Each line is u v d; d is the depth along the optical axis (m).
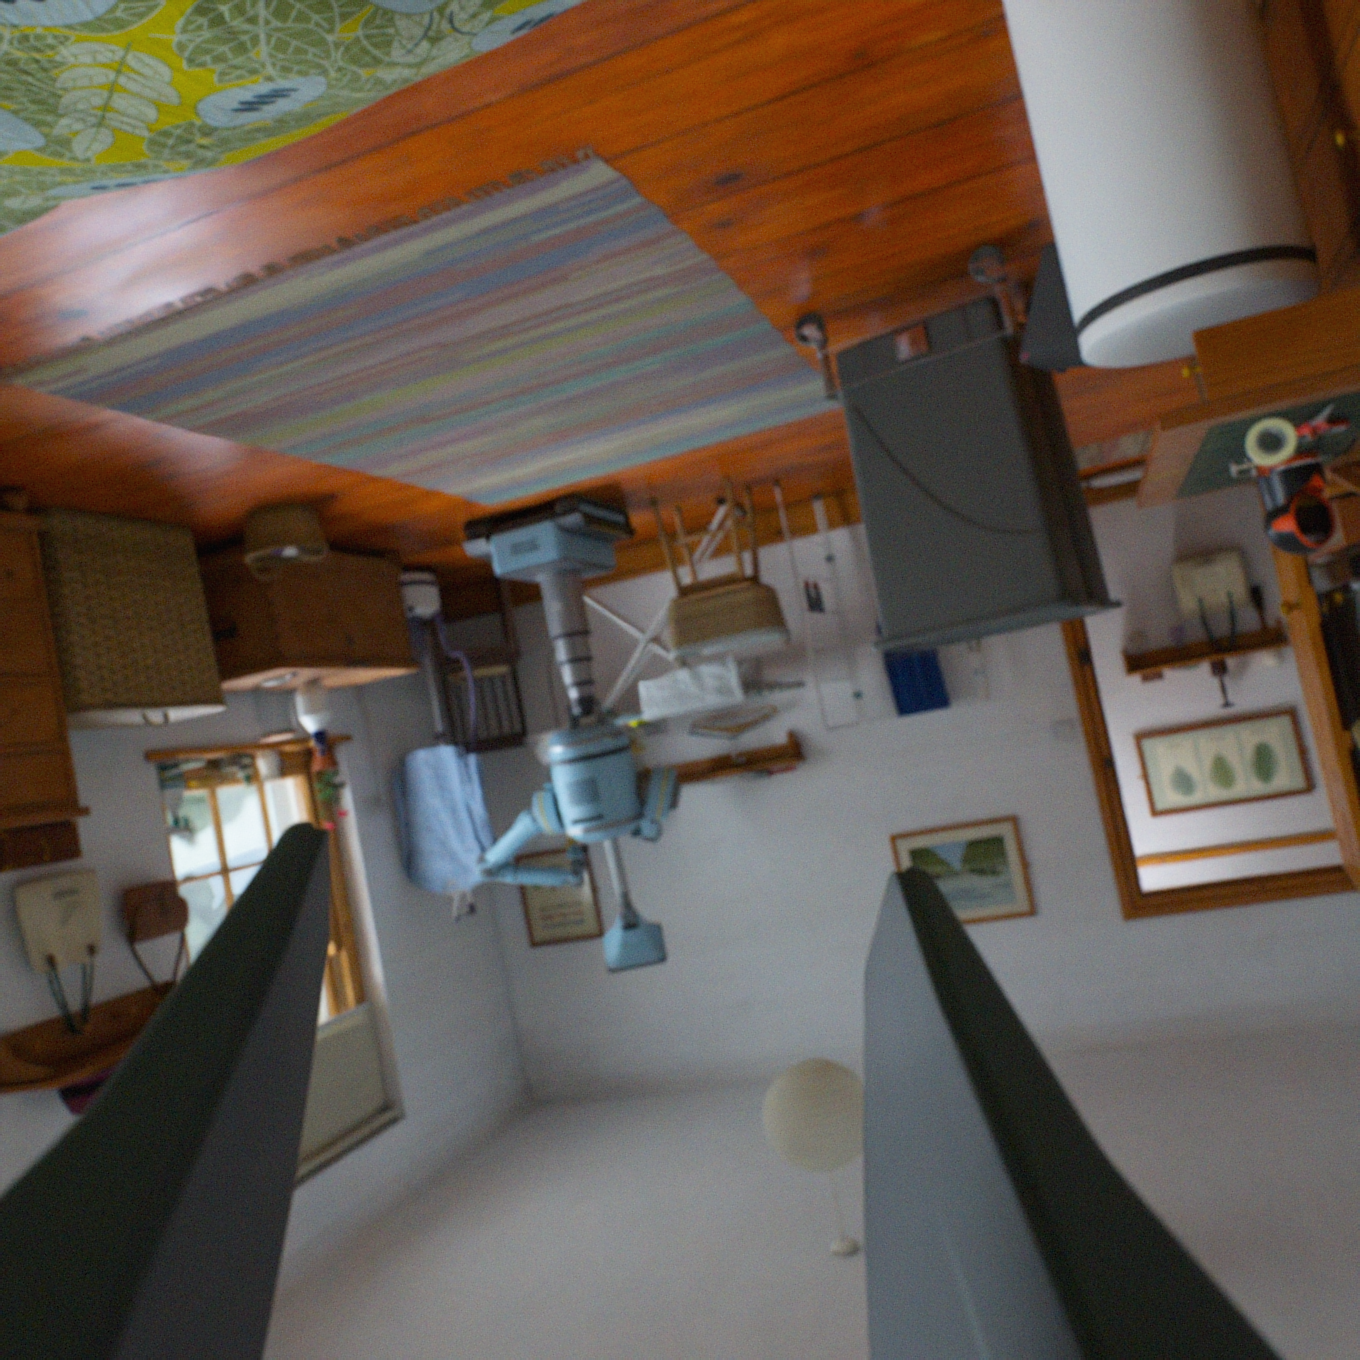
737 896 5.739
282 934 0.081
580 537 4.736
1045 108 1.638
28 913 3.495
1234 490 6.283
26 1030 3.477
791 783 5.656
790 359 3.421
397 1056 5.138
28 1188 0.062
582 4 1.658
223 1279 0.074
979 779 5.380
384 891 5.292
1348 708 4.867
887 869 5.511
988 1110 0.075
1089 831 5.231
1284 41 1.761
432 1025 5.428
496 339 2.831
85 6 0.384
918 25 1.867
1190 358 4.294
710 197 2.319
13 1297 0.057
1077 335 1.692
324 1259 4.417
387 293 2.460
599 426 3.723
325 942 0.095
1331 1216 3.334
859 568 5.556
